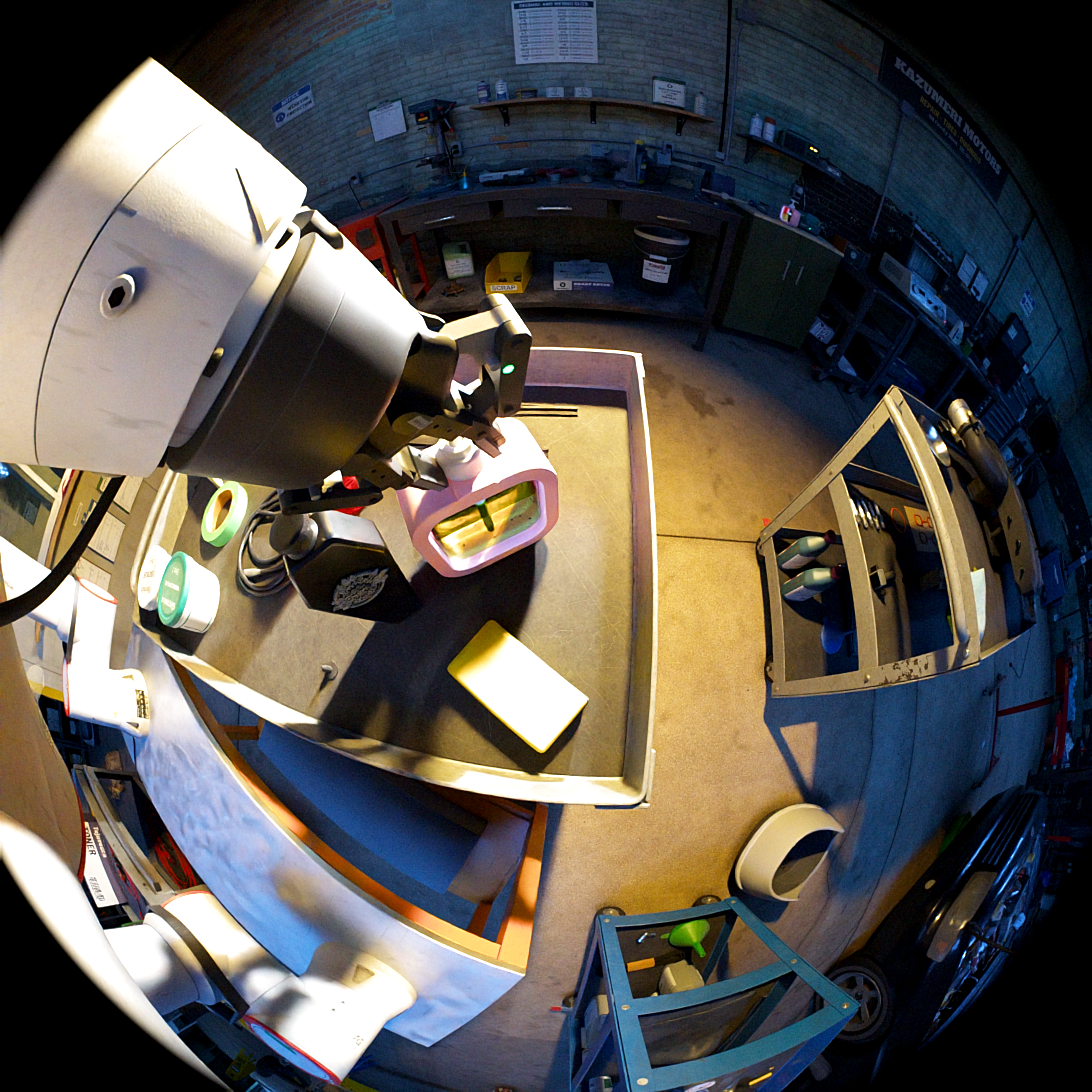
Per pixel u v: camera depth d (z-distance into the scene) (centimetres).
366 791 62.3
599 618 30.4
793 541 102.2
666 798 85.0
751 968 37.2
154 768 20.5
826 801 73.6
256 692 27.8
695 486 127.6
